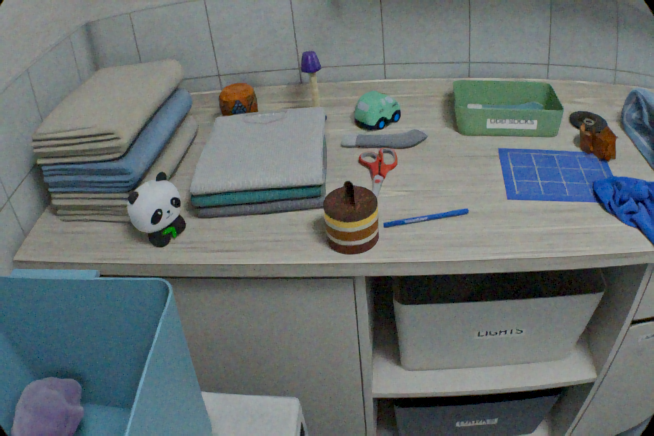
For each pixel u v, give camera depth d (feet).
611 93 3.699
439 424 4.036
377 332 3.950
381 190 3.108
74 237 3.050
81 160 2.866
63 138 2.817
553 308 3.067
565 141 3.369
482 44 3.654
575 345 3.569
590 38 3.469
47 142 2.835
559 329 3.221
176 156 3.434
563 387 3.746
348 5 3.580
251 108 3.813
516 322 3.176
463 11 3.512
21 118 3.021
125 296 1.765
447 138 3.521
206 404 2.218
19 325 1.942
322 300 2.930
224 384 3.592
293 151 3.103
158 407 1.475
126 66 3.556
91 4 3.659
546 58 3.646
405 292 4.239
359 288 2.849
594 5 3.280
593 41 3.479
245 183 2.915
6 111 2.829
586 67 3.631
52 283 1.767
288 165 2.981
